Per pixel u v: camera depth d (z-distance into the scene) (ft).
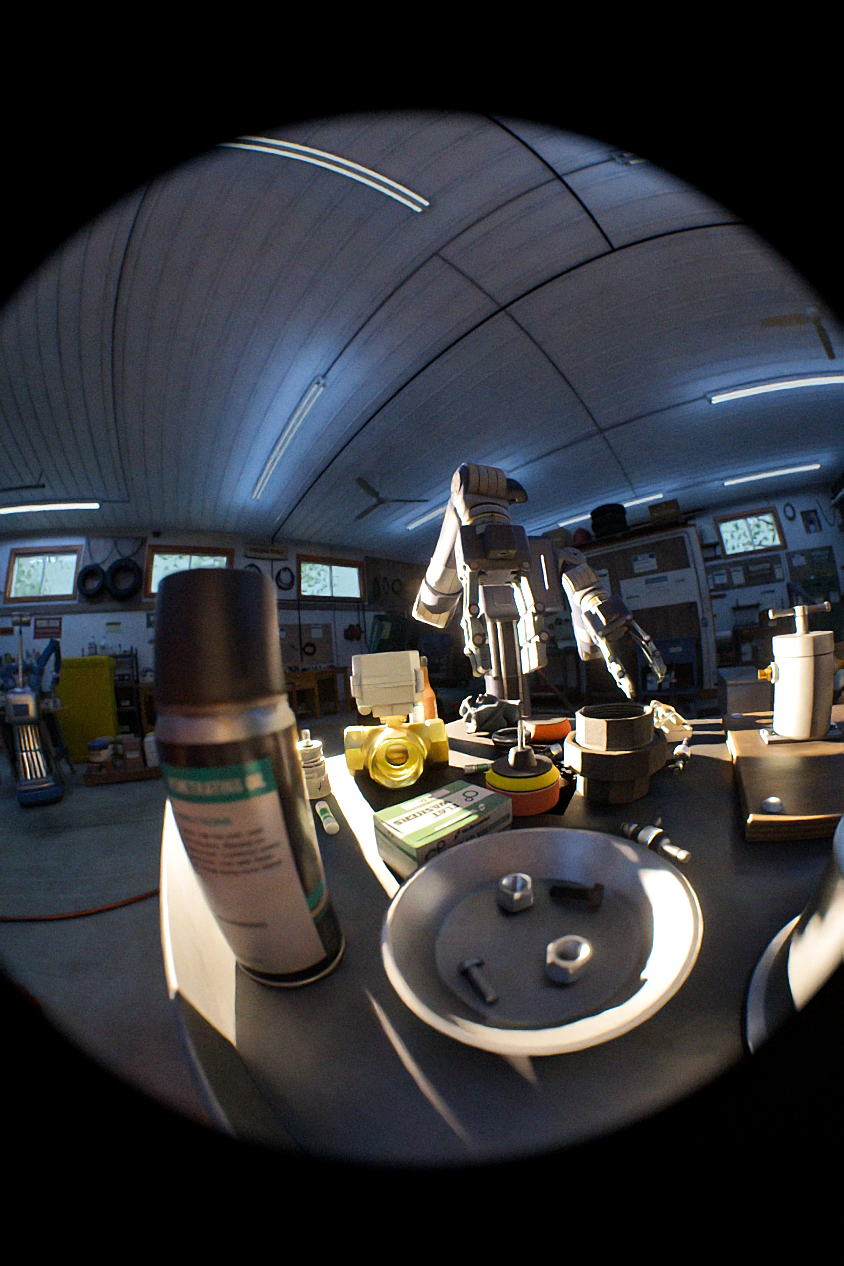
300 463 11.216
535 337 5.599
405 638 13.831
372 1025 0.200
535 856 0.512
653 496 14.215
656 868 0.330
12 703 3.203
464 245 2.883
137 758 6.745
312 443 10.113
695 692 8.855
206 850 0.265
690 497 13.992
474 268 3.538
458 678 10.071
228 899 0.261
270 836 0.305
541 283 3.645
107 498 8.906
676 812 0.582
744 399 4.905
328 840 0.758
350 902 0.499
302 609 19.482
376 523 18.617
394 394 7.979
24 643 7.537
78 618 10.115
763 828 0.308
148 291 1.988
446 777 1.198
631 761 0.690
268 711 0.352
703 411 6.613
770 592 11.565
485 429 10.190
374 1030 0.191
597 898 0.345
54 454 4.804
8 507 4.855
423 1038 0.176
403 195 1.481
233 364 5.494
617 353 5.486
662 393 6.578
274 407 7.758
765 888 0.190
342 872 0.608
